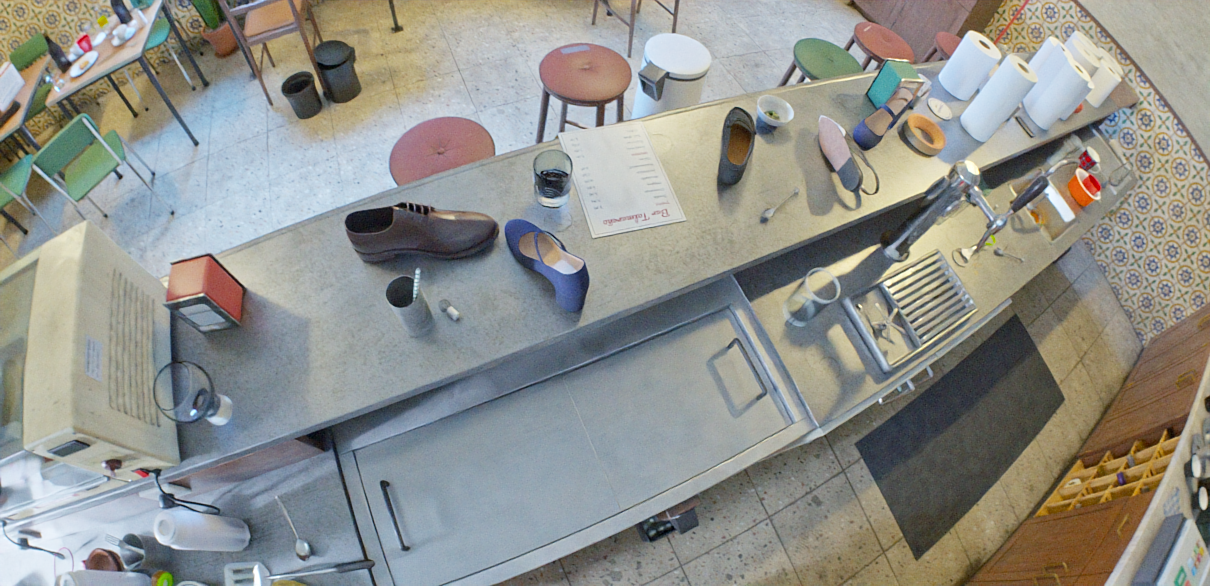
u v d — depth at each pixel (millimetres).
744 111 1169
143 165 2344
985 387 2072
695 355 1135
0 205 1645
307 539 853
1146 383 1769
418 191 1034
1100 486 1478
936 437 1946
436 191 1036
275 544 838
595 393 1078
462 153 1502
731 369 1125
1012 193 1469
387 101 2632
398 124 2551
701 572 1667
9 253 1983
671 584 1643
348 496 920
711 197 1081
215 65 2768
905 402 2021
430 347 878
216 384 803
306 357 847
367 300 910
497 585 1603
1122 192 1621
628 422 1053
